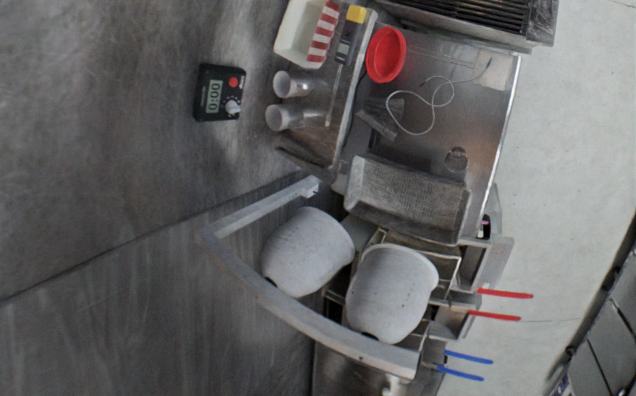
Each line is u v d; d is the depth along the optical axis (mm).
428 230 687
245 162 358
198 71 263
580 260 1154
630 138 1548
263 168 421
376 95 927
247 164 364
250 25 414
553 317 869
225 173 282
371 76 850
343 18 618
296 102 537
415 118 895
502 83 908
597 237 1236
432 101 910
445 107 910
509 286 1096
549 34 953
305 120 521
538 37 951
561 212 1374
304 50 528
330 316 359
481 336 803
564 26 1897
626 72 1742
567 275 1097
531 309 947
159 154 133
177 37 215
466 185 763
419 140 864
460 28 1039
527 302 993
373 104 911
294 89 476
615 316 602
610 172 1462
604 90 1706
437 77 951
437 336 413
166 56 188
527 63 1810
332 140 506
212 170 246
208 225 166
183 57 228
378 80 848
